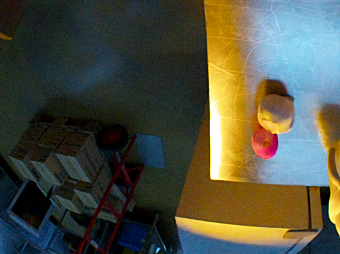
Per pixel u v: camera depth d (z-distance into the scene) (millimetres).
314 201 597
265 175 374
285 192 644
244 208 627
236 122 318
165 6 1082
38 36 1381
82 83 1570
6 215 3134
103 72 1460
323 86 243
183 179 1996
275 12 208
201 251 806
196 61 1249
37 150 1647
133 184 1806
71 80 1579
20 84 1776
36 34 1373
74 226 4371
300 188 644
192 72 1301
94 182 1792
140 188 2301
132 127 1728
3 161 3323
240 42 243
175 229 2813
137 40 1251
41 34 1365
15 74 1709
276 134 286
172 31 1167
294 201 613
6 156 3082
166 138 1709
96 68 1452
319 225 532
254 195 656
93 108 1708
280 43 229
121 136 1654
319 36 207
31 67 1599
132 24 1191
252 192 665
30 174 1674
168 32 1176
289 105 241
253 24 225
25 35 1399
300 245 618
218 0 218
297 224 553
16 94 1891
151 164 1962
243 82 275
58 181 1652
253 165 365
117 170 1505
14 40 1454
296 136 304
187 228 674
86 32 1286
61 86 1647
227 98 297
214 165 388
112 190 2200
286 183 374
